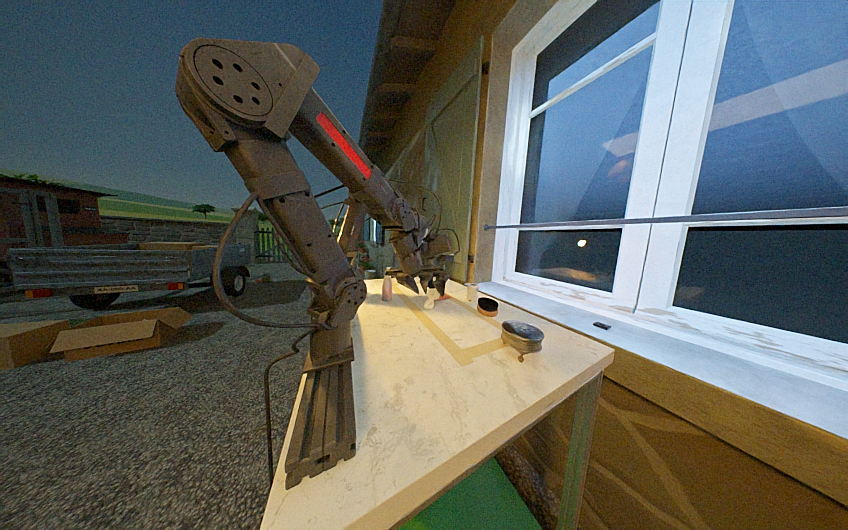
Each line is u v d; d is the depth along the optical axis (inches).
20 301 87.63
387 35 57.41
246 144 7.01
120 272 70.84
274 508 5.91
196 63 5.51
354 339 15.72
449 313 22.37
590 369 13.98
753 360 18.91
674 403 17.90
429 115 61.45
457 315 21.91
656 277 26.11
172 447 33.32
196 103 6.24
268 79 6.90
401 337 16.43
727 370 17.46
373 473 6.92
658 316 25.35
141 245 97.58
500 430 9.08
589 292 33.16
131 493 27.38
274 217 8.66
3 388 42.96
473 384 11.48
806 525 13.66
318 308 11.96
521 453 35.27
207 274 89.79
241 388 46.41
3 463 29.94
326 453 6.79
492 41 41.39
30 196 101.32
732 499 16.24
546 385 11.72
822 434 12.39
